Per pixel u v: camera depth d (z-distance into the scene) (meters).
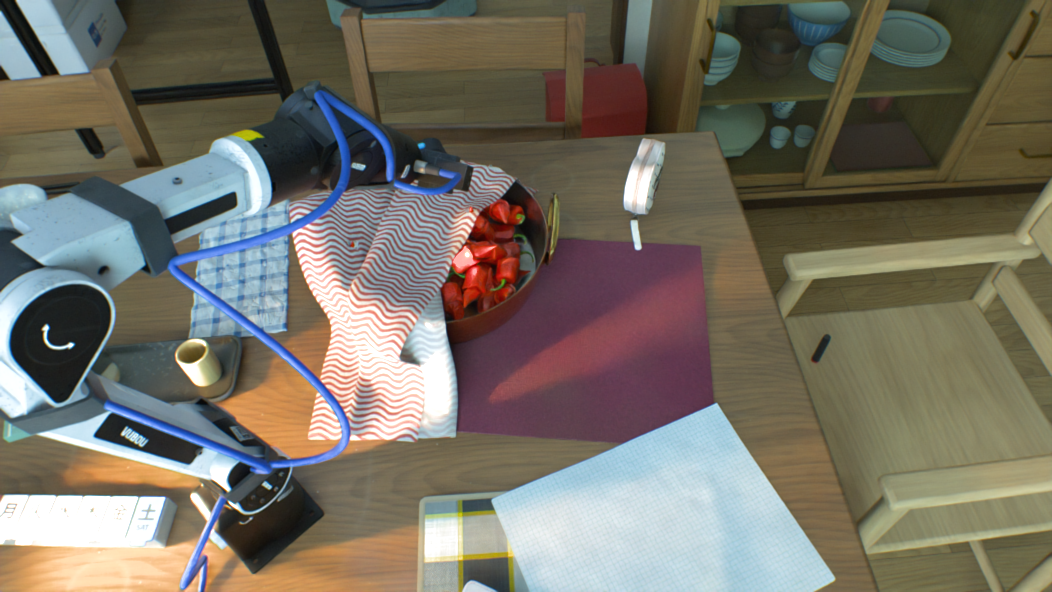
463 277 0.883
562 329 0.880
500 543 0.715
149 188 0.455
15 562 0.716
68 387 0.413
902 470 0.942
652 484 0.749
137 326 0.905
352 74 1.179
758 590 0.681
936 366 1.042
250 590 0.695
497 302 0.862
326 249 0.848
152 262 0.439
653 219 0.998
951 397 1.009
